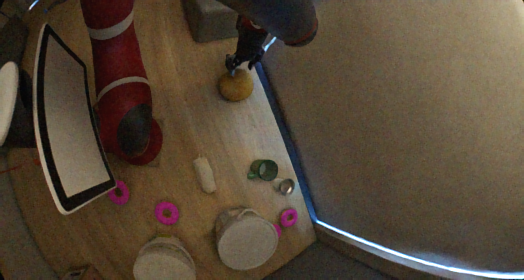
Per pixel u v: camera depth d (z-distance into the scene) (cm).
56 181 7.0
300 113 72.1
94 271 33.1
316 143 70.5
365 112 44.6
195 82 66.1
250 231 52.7
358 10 31.1
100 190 15.2
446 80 19.9
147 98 28.7
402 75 30.0
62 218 31.1
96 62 20.3
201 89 67.2
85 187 12.0
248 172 74.6
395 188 42.0
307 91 62.9
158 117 58.9
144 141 30.9
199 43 66.9
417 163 33.3
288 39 23.2
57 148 8.4
